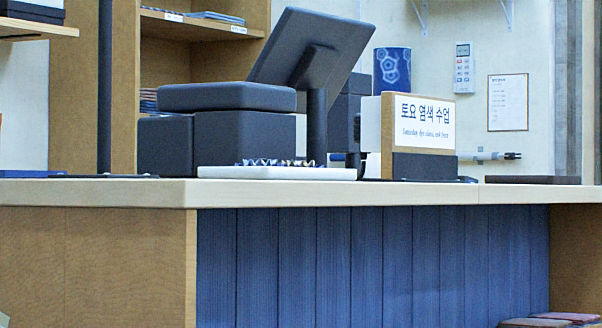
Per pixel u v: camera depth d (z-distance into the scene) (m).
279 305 1.736
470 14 4.172
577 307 2.510
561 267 2.529
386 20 4.340
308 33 2.028
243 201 1.391
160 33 4.464
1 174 3.654
